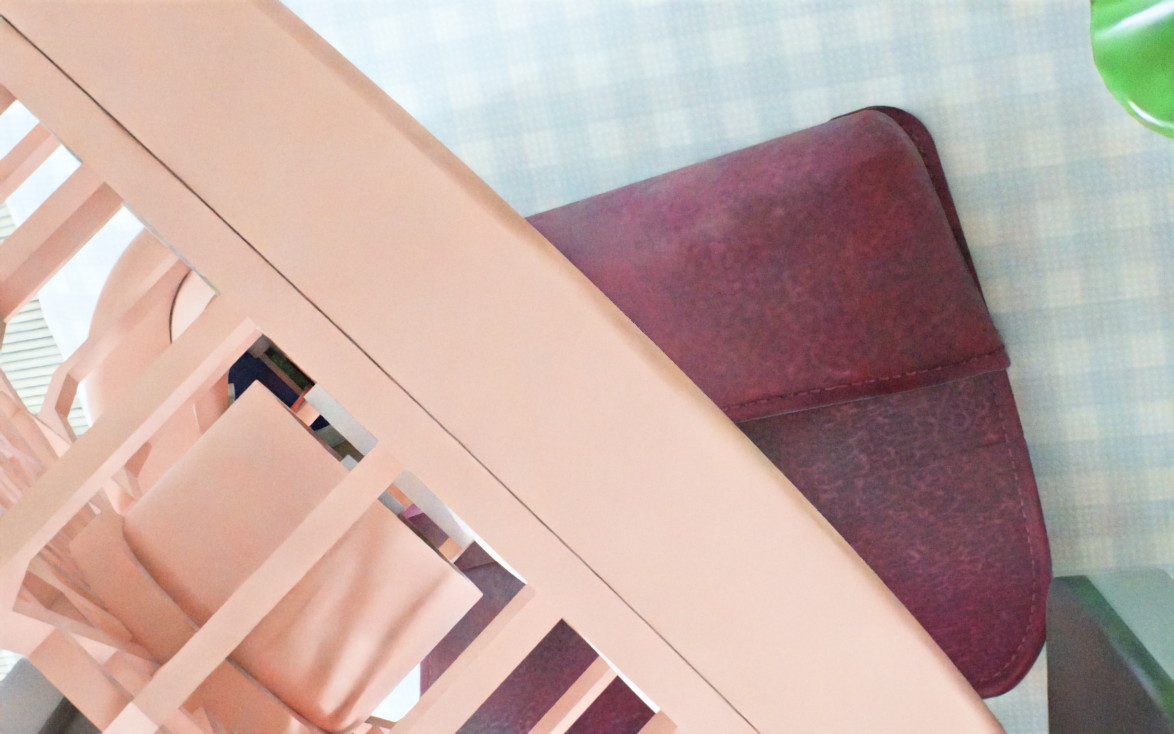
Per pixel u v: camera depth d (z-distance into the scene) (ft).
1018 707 1.384
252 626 0.274
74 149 0.285
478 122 1.356
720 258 1.221
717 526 0.280
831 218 1.203
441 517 0.424
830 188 1.200
